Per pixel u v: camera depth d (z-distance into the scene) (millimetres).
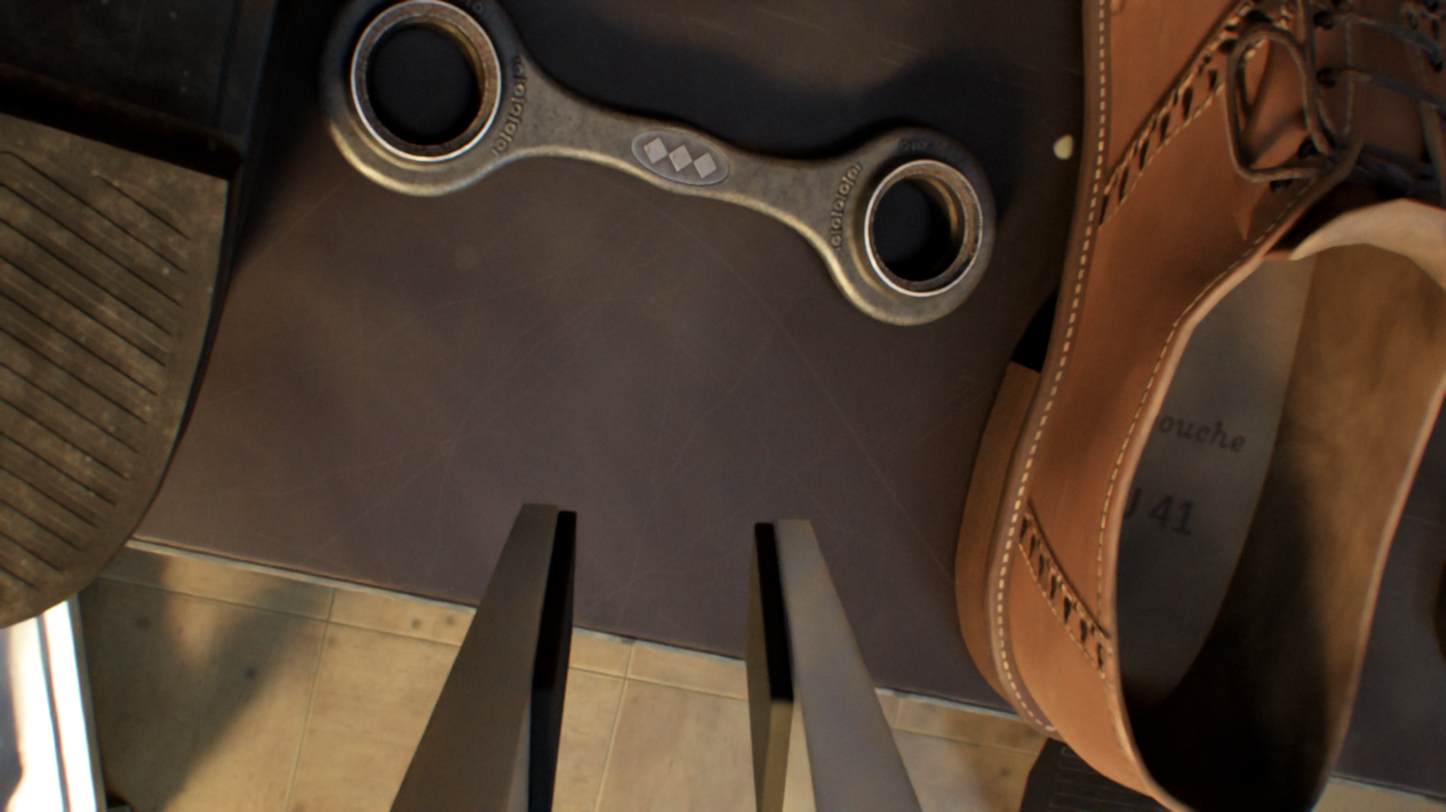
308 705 1190
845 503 360
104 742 1155
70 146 221
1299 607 335
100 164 222
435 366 332
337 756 1201
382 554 335
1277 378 353
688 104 338
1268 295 355
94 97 242
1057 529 323
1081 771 1365
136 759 1163
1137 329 310
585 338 339
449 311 331
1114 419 308
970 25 351
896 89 349
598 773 1257
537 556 149
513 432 338
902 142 338
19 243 223
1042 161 361
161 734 1165
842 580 363
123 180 224
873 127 349
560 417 340
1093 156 346
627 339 342
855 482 360
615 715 1254
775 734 133
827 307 352
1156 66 328
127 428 232
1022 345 366
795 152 345
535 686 131
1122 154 340
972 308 361
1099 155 346
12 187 221
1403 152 295
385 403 330
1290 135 295
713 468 351
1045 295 366
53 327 226
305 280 323
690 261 343
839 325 354
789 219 335
